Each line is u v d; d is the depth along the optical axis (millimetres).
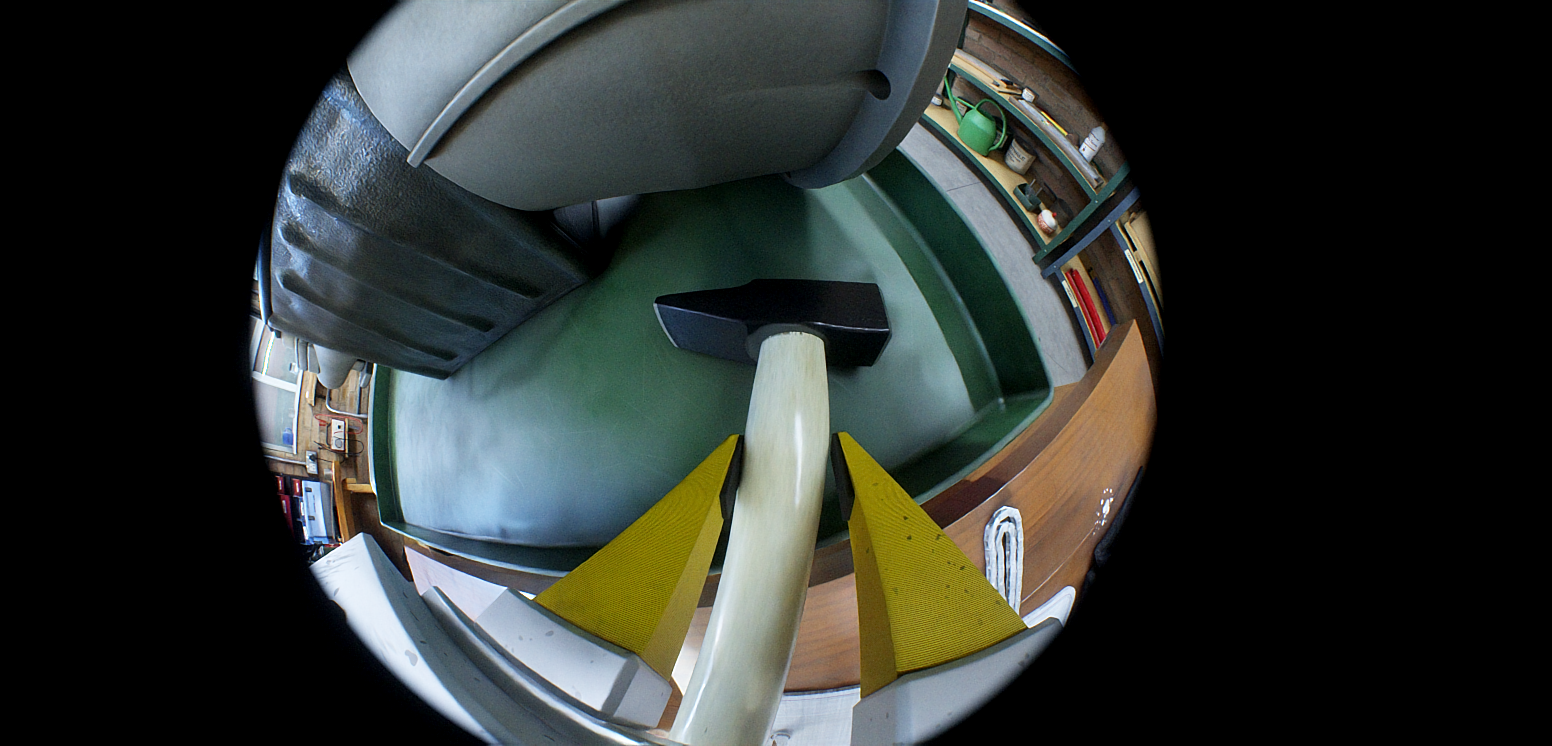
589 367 160
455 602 161
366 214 52
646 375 148
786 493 68
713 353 132
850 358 106
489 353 197
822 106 58
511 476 156
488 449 169
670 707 88
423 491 191
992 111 633
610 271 177
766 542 62
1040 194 584
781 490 69
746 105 57
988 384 94
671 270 163
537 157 65
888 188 132
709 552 54
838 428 114
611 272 176
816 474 71
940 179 892
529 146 59
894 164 114
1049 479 72
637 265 171
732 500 71
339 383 160
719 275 153
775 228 152
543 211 123
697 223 168
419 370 171
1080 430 68
